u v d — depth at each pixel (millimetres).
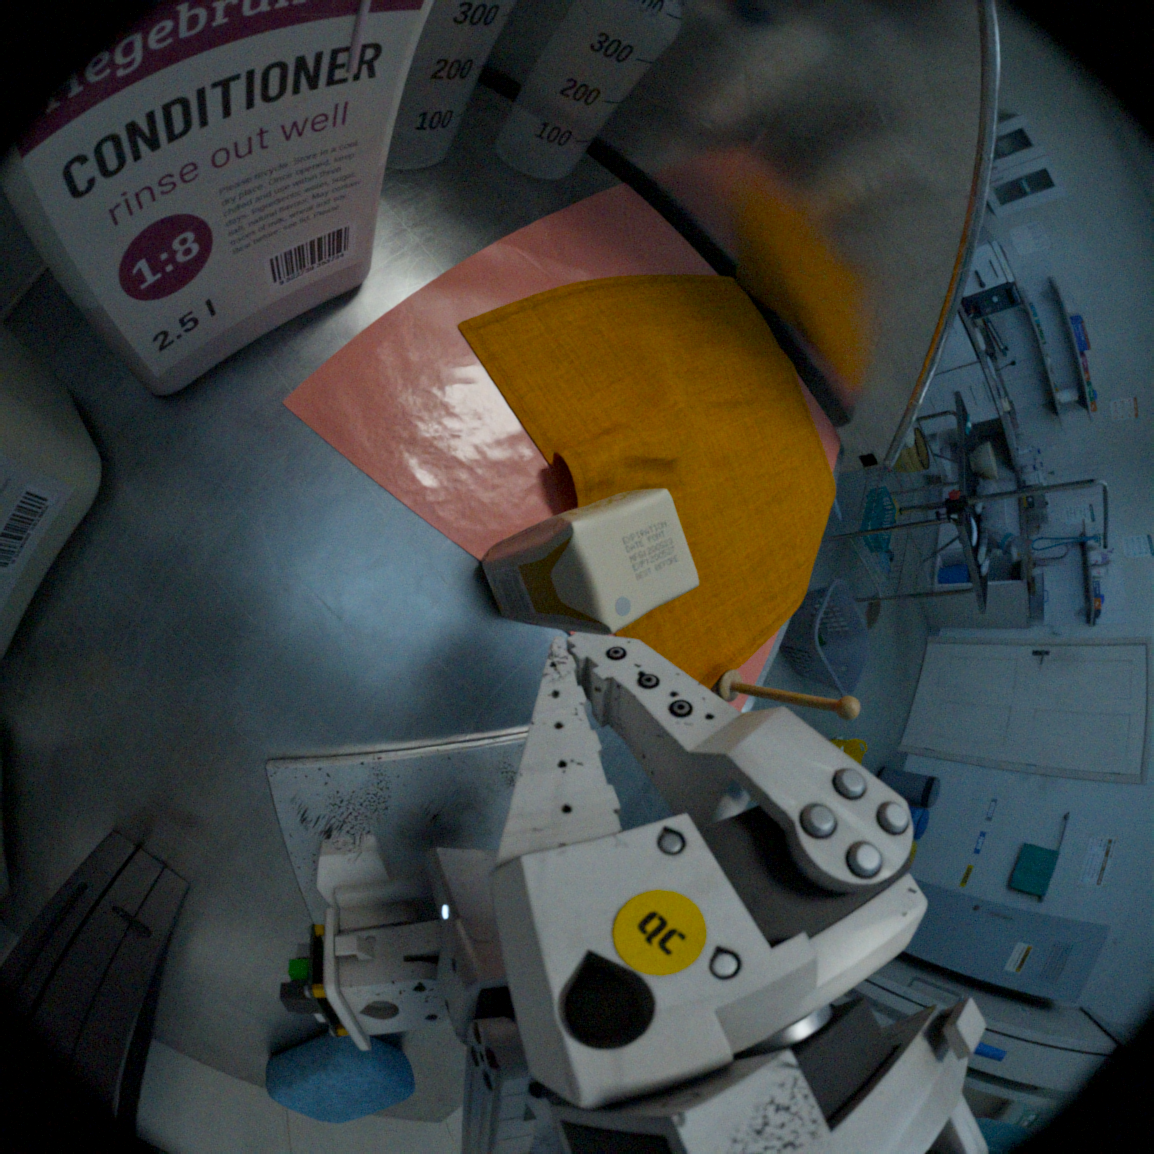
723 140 209
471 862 139
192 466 136
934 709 2346
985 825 1536
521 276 218
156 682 123
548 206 231
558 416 224
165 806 116
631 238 263
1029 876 1051
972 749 1924
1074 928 511
